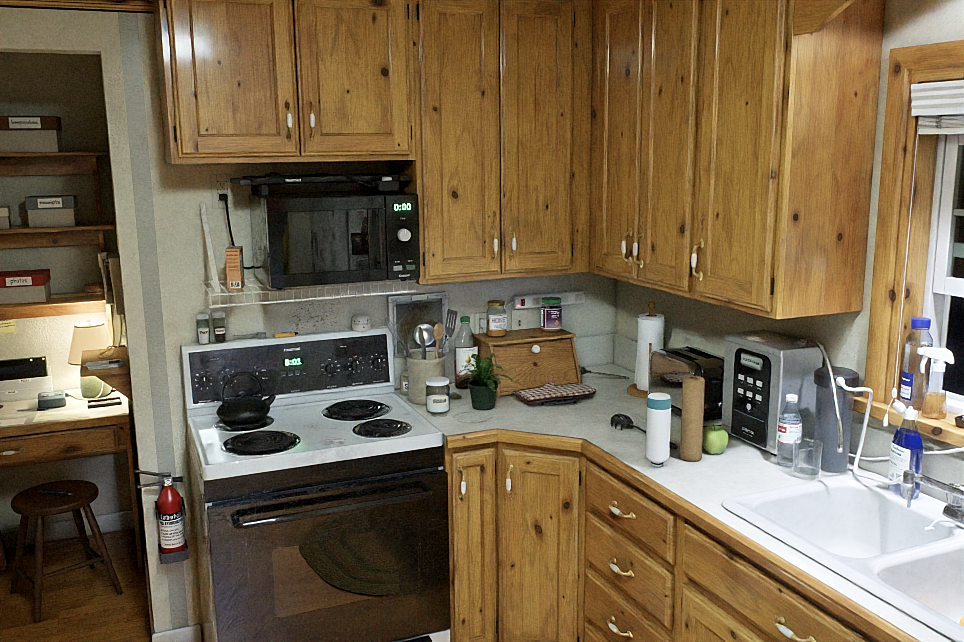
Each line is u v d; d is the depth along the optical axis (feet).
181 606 10.781
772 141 7.680
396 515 9.301
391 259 9.712
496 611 10.174
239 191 10.171
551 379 11.174
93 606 11.935
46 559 13.322
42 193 13.050
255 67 8.996
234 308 10.386
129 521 14.348
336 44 9.265
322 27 9.180
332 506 9.004
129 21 9.423
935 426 7.484
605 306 12.348
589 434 9.468
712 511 7.456
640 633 8.539
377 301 11.049
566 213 10.634
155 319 10.067
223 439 9.393
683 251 9.010
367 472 9.242
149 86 9.610
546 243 10.633
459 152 10.002
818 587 6.216
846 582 6.231
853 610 5.918
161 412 10.277
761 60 7.751
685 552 7.711
